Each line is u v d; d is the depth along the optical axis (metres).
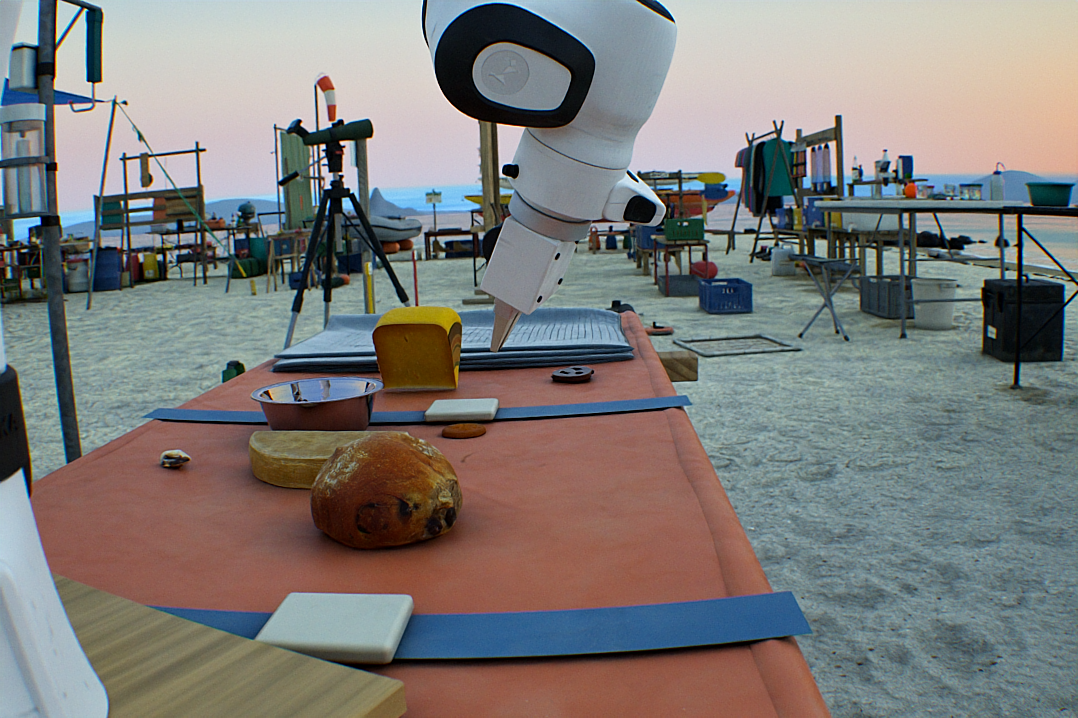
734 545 0.523
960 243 21.070
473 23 0.607
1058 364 3.746
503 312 0.768
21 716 0.263
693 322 5.682
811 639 1.477
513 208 0.731
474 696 0.381
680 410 0.888
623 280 9.095
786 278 8.679
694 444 0.758
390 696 0.347
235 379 1.157
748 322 5.580
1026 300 3.795
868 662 1.375
